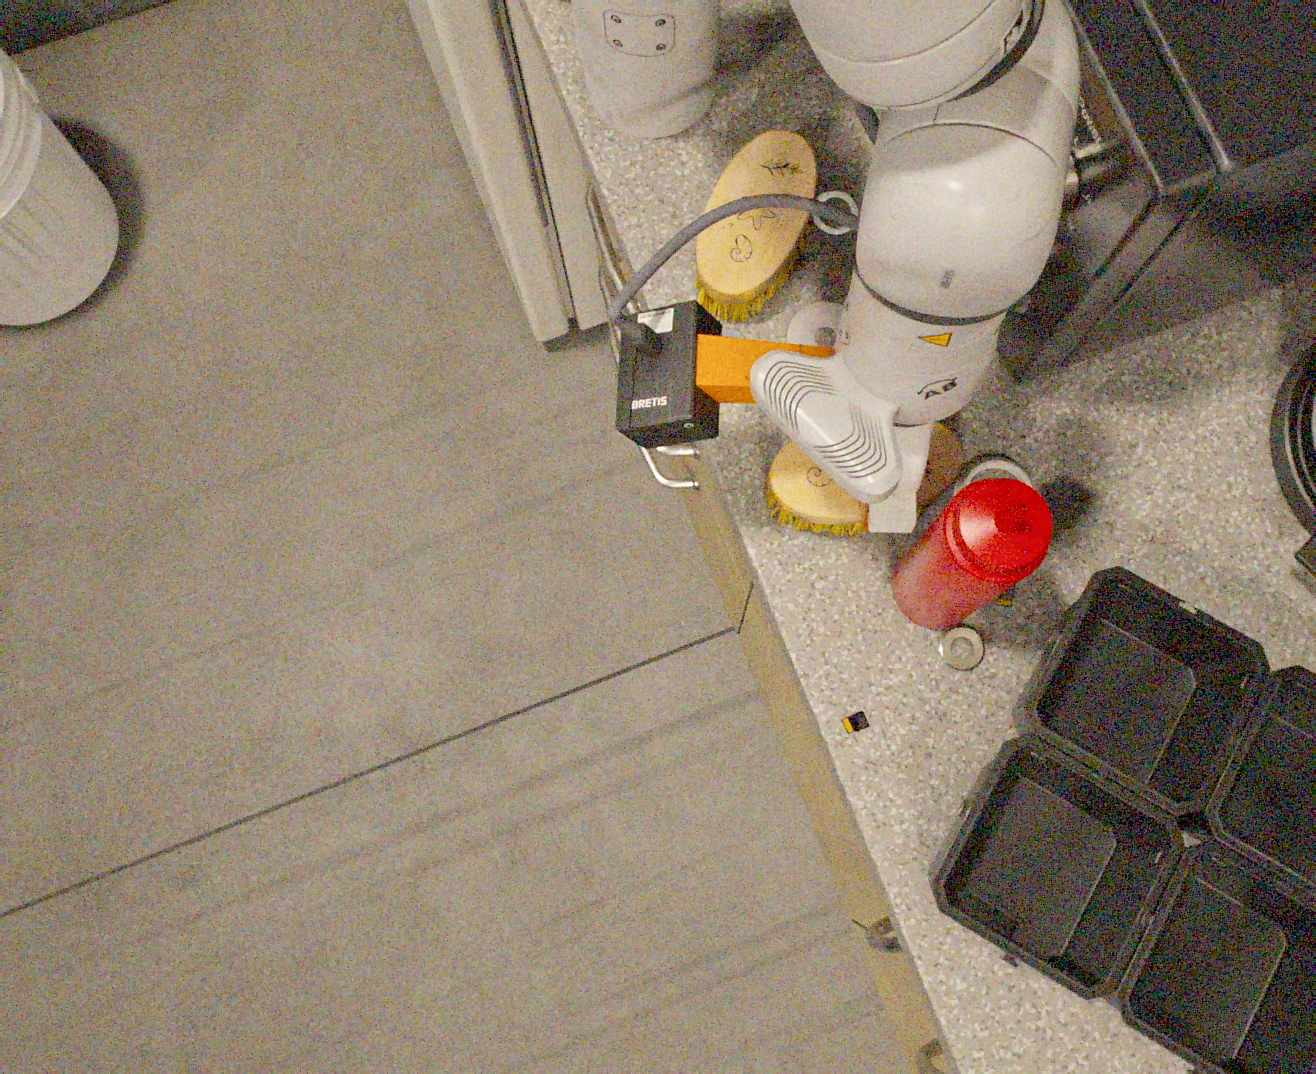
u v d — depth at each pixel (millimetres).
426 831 1658
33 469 1769
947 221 426
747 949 1622
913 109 396
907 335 533
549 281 1579
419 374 1794
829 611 796
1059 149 438
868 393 598
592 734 1682
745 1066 1592
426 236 1839
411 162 1865
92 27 1915
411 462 1766
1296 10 581
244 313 1816
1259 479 811
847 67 385
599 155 865
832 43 377
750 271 796
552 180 1353
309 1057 1600
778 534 807
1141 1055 738
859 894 1285
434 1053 1599
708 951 1622
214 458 1770
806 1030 1601
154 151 1872
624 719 1686
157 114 1885
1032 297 736
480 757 1678
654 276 846
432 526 1746
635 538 1739
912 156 432
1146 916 683
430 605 1722
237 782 1674
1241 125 569
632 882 1641
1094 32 582
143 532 1748
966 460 816
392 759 1678
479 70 1128
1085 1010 744
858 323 562
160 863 1653
